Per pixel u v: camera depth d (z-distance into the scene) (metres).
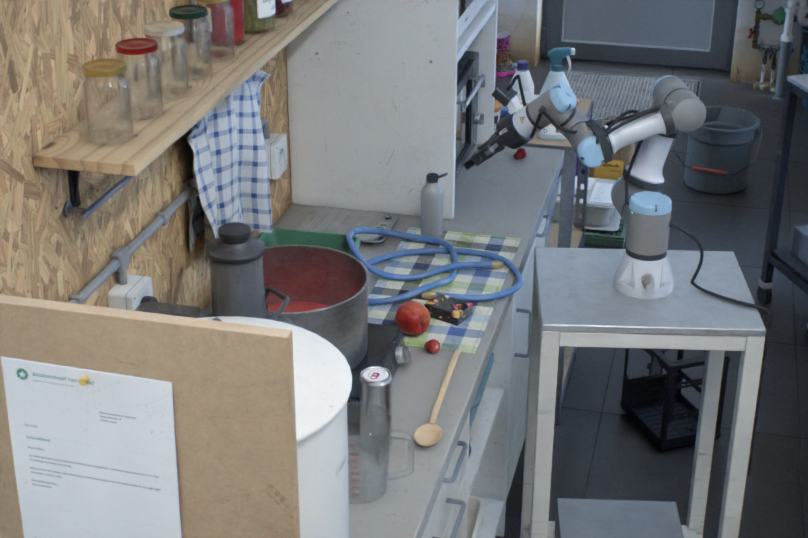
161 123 2.169
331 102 3.207
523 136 2.906
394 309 2.826
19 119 1.993
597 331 2.760
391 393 2.296
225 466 1.500
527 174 3.534
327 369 1.763
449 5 3.035
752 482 3.833
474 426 3.239
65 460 1.552
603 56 7.549
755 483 3.828
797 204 5.695
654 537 3.187
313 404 1.688
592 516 3.263
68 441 1.539
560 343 2.779
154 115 2.205
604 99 6.975
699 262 2.880
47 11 2.041
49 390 1.515
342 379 1.756
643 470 3.887
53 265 2.147
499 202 3.360
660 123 2.763
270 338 1.412
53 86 2.085
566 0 7.484
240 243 2.073
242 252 2.069
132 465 1.530
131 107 2.242
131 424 1.506
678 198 5.755
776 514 3.694
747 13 7.068
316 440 1.678
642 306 2.834
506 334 3.336
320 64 3.173
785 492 3.788
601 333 2.764
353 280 2.567
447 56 3.087
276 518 1.514
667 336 2.759
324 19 3.123
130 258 2.436
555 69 3.689
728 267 3.008
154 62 2.449
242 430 1.473
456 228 3.213
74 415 1.521
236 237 2.064
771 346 4.563
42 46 2.038
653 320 2.776
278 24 2.717
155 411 1.490
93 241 2.280
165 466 1.519
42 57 2.041
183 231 2.673
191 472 1.516
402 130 3.193
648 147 2.888
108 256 2.344
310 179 3.309
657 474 3.869
